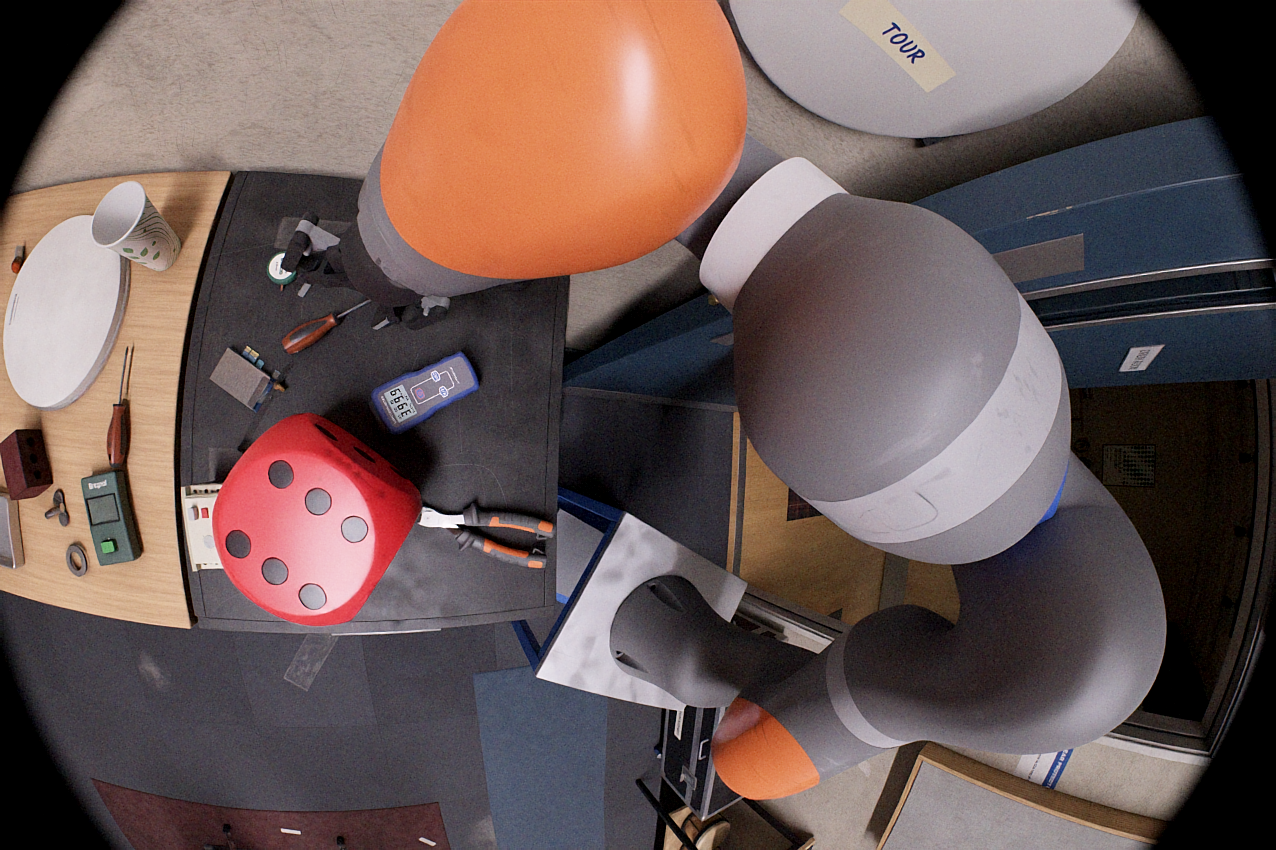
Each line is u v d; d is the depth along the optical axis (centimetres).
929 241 9.2
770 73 24.2
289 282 33.3
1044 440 8.4
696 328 57.2
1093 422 238.4
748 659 51.7
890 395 9.5
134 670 55.5
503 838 121.9
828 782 114.2
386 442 40.2
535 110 7.8
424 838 104.1
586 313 99.0
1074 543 12.2
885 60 19.6
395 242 14.7
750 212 15.3
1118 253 16.2
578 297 87.6
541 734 135.6
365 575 25.9
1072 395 259.8
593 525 134.4
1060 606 11.4
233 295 30.0
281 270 32.2
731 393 124.0
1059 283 24.6
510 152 8.9
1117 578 9.5
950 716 15.9
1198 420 129.5
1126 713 6.8
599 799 147.9
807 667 34.9
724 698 53.1
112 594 19.8
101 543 18.4
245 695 79.9
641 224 11.0
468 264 14.6
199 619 26.9
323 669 96.8
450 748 116.6
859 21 16.8
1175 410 153.8
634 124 7.9
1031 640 12.2
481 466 45.9
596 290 83.1
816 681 31.7
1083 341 35.9
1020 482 8.8
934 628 23.2
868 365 9.9
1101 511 12.2
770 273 14.7
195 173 24.7
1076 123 16.7
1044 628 11.8
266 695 84.2
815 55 21.2
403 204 12.4
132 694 52.3
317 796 86.0
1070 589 11.3
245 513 21.2
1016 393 8.2
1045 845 33.8
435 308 28.3
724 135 8.8
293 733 86.9
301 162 32.8
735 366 17.4
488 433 46.4
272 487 22.4
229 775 68.2
